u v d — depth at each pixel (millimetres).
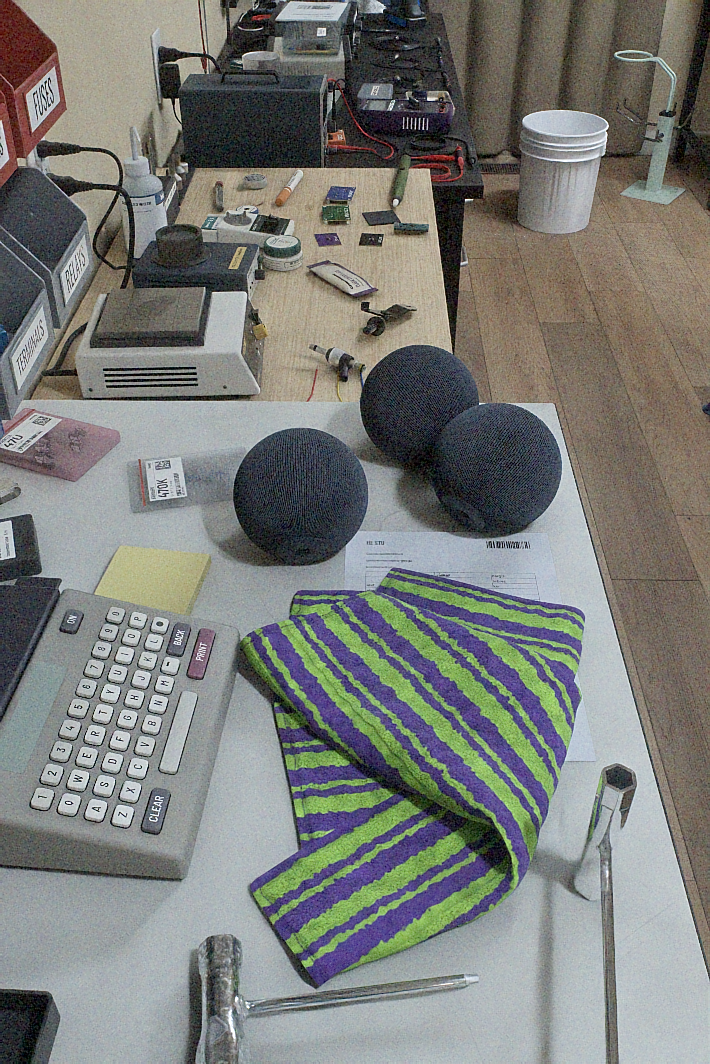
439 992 522
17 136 601
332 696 659
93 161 1413
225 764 639
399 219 1525
